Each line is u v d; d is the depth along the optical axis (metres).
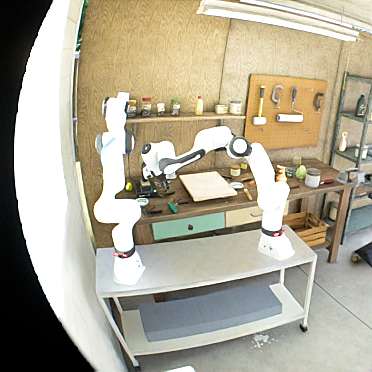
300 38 2.438
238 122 2.315
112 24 1.337
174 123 1.932
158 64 1.698
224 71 2.081
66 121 1.044
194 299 1.561
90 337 0.657
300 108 2.668
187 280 1.212
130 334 1.158
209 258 1.425
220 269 1.367
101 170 1.588
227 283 2.196
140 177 1.818
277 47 2.321
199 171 2.166
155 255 1.299
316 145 2.946
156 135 1.855
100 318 0.994
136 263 1.122
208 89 2.041
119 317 1.407
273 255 1.582
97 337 0.765
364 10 2.383
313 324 1.972
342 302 2.271
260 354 1.585
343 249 3.063
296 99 2.605
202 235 2.375
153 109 1.780
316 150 3.003
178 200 1.648
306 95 2.664
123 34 1.427
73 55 1.045
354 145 3.369
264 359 1.551
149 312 1.308
